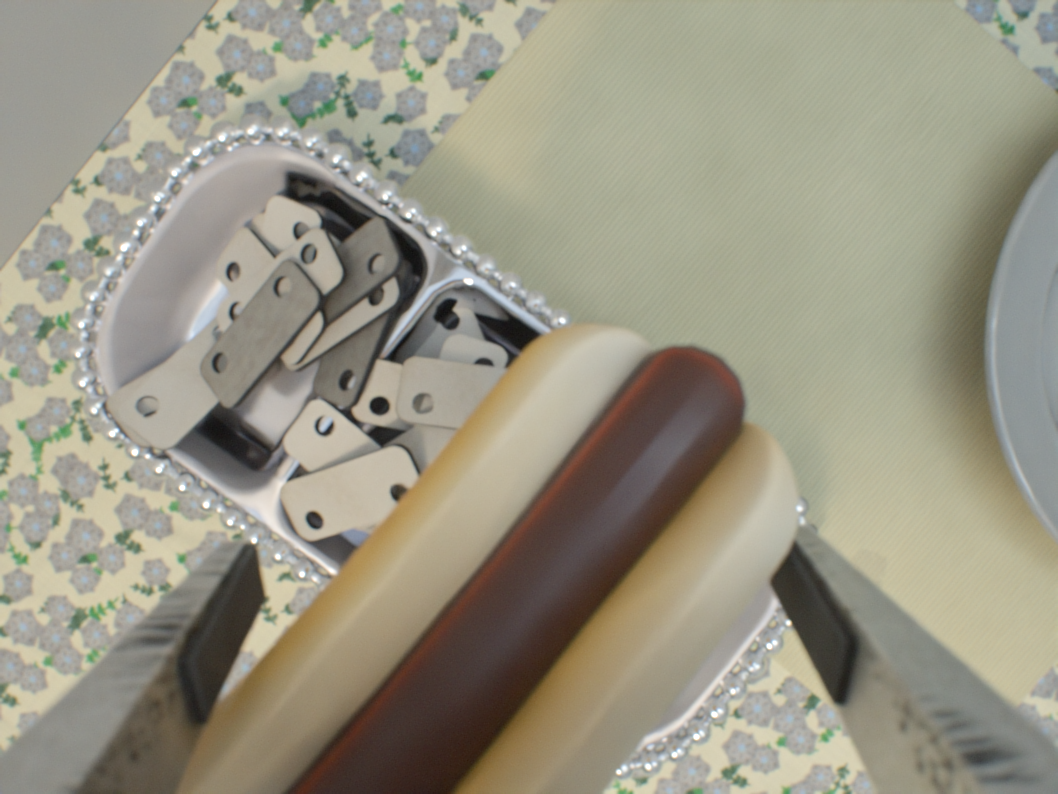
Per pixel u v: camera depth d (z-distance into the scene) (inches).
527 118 12.06
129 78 11.64
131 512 12.41
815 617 4.84
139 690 3.90
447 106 12.19
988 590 12.39
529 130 12.07
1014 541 12.36
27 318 12.28
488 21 12.14
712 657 11.30
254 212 11.59
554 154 12.08
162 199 10.61
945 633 12.41
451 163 12.08
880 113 12.08
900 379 12.25
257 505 11.06
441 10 12.13
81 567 12.44
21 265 12.25
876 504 12.32
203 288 11.85
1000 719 3.59
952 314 12.21
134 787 3.78
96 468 12.38
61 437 12.36
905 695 3.86
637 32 12.02
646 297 12.18
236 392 10.86
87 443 12.36
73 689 3.90
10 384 12.32
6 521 12.41
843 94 12.07
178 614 4.57
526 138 12.07
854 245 12.16
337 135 12.20
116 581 12.45
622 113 12.06
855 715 4.44
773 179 12.12
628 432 4.97
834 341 12.22
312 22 12.13
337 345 10.87
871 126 12.09
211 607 4.78
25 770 3.37
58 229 12.23
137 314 11.23
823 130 12.09
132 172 12.20
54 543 12.42
